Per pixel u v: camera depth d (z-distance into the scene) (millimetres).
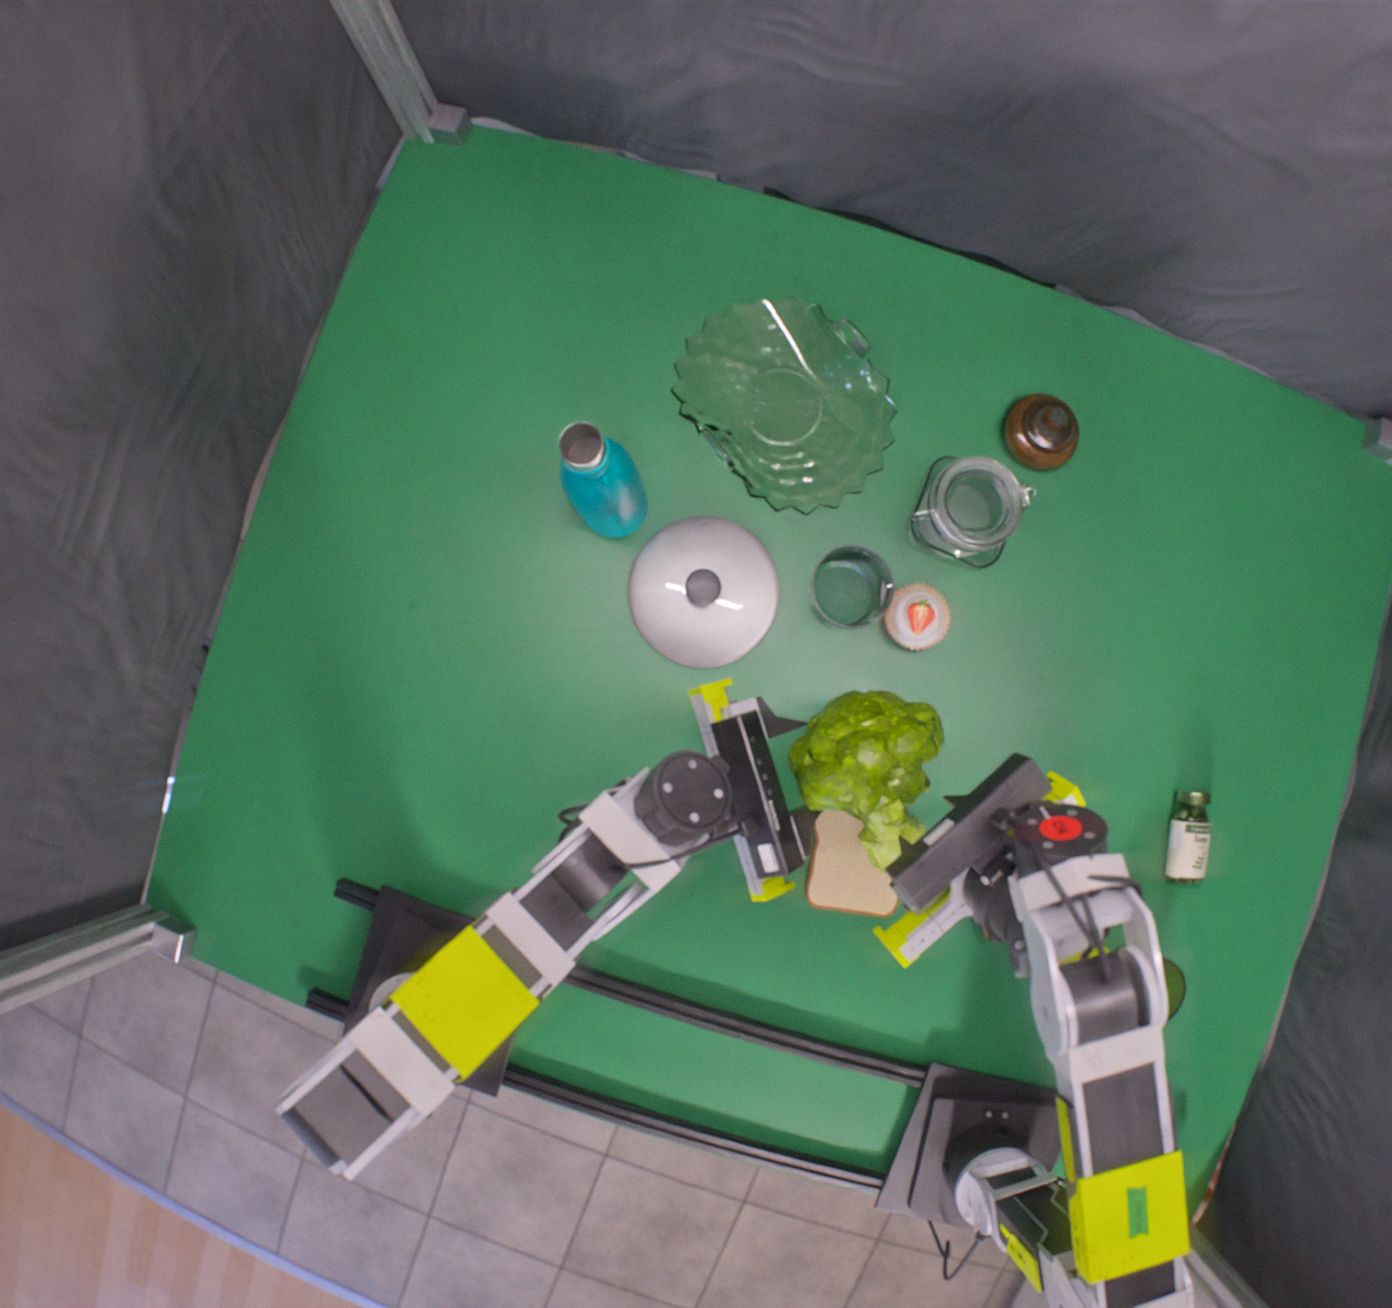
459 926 928
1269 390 991
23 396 593
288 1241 1674
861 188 949
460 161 1012
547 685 971
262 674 973
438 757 966
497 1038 552
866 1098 940
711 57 794
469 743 967
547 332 997
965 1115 898
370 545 982
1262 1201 827
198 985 1713
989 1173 823
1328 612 973
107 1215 1673
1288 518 981
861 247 1002
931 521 909
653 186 1008
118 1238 1669
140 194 636
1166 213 785
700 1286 1669
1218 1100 935
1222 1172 920
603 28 787
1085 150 749
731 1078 942
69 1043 1702
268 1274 1667
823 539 980
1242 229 763
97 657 786
